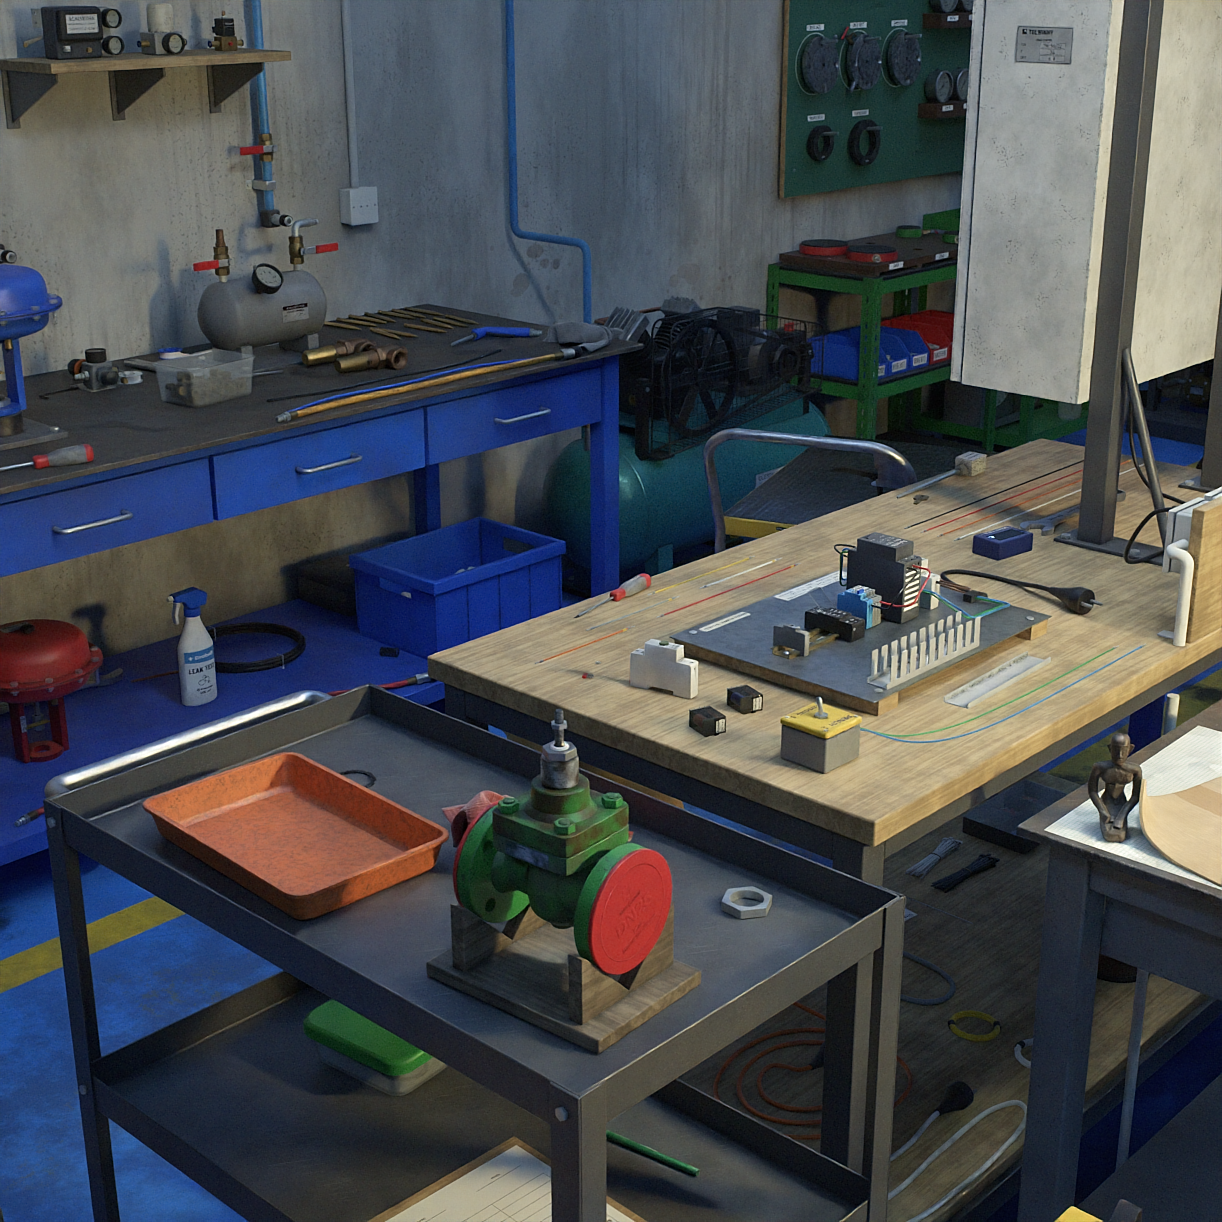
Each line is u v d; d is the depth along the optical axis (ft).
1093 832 6.612
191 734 7.185
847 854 6.424
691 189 17.626
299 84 14.063
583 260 15.334
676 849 6.435
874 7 18.835
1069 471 10.392
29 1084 9.683
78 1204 8.760
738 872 6.275
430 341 13.996
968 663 7.631
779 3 17.930
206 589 14.537
